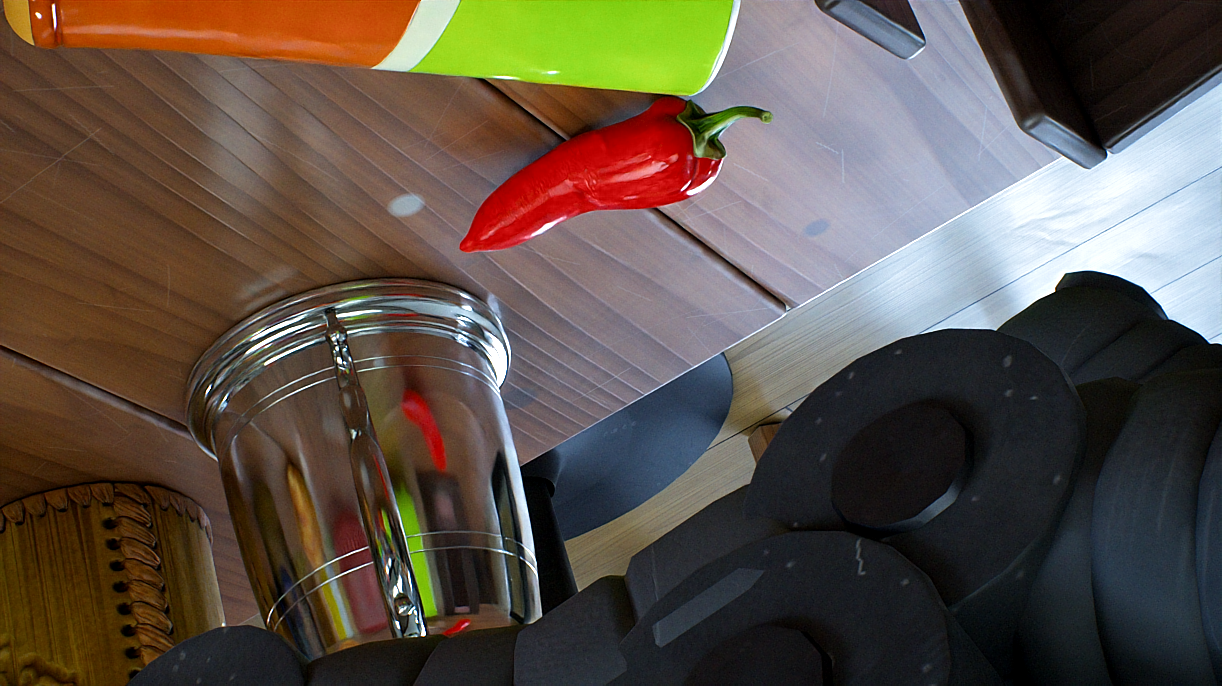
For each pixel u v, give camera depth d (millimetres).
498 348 668
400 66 434
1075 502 87
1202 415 87
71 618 660
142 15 412
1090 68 566
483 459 623
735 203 653
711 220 657
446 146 590
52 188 560
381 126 575
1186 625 84
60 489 681
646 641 94
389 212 609
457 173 602
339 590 595
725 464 2485
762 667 88
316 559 601
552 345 692
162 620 666
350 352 619
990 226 2200
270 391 626
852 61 609
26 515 679
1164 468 85
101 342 623
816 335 2291
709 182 592
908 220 688
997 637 88
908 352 97
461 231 626
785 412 2418
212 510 722
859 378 98
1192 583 84
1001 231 2214
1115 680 87
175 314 622
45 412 646
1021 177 685
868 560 90
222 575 762
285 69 546
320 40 421
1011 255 2261
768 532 94
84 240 582
